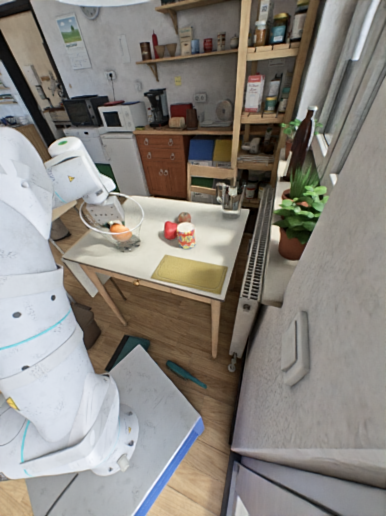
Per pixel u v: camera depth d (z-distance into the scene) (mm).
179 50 1992
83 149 590
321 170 752
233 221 1013
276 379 352
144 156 2415
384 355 116
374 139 180
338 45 840
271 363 421
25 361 230
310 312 252
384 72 468
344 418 141
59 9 2101
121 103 2351
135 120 2285
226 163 2143
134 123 2281
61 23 2170
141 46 1935
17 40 5049
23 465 268
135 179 2657
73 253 921
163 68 2138
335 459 151
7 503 866
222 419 1018
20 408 246
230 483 861
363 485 182
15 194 208
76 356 281
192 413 610
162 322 1438
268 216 1024
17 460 269
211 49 1810
